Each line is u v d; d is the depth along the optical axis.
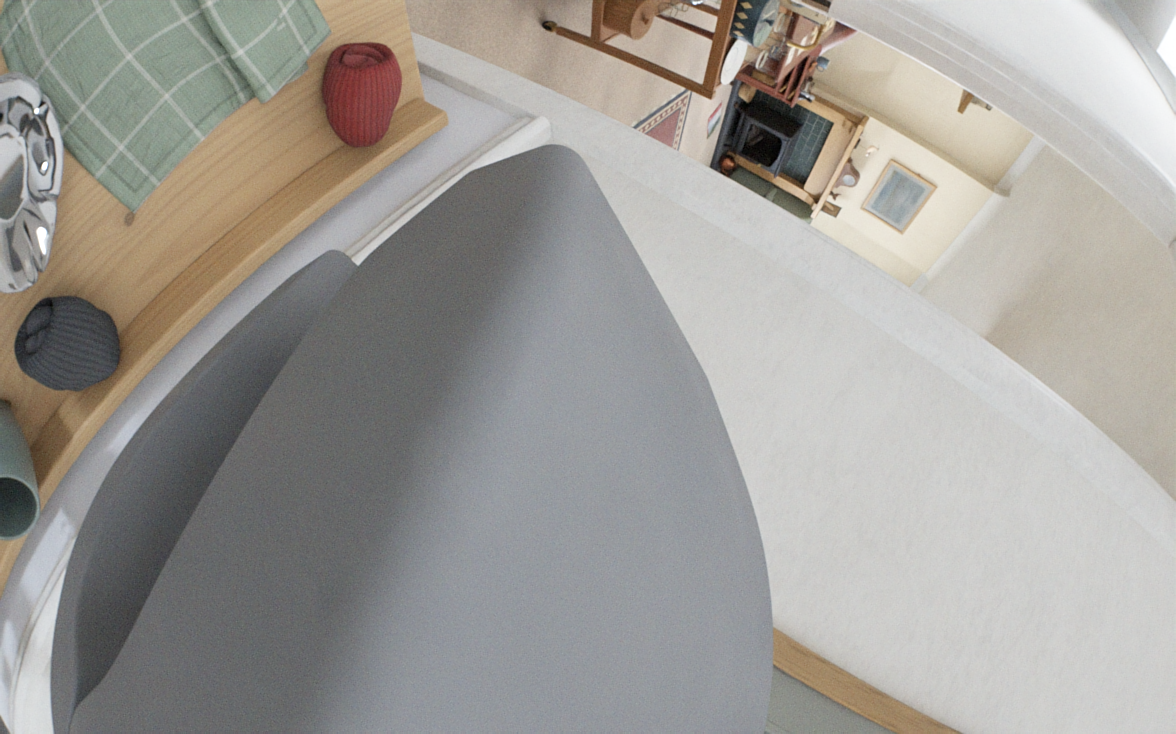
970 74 0.875
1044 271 2.062
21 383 0.222
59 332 0.215
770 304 0.414
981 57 0.832
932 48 0.885
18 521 0.185
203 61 0.266
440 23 1.279
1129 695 0.224
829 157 3.980
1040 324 1.872
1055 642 0.268
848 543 0.315
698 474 0.053
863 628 0.284
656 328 0.060
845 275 0.415
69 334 0.224
